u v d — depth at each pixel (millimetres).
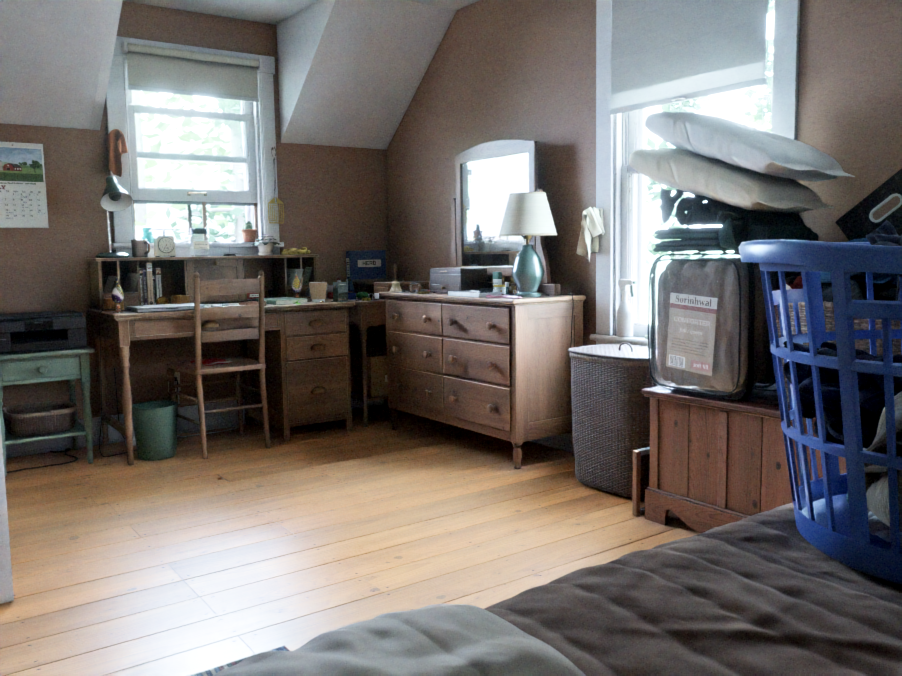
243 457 4118
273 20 4791
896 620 814
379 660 686
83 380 3990
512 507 3241
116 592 2484
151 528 3064
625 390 3242
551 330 3852
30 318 3895
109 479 3750
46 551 2841
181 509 3289
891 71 2724
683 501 2915
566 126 3997
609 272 3811
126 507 3327
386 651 706
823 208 2764
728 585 886
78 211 4325
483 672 667
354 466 3906
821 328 1208
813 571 956
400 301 4493
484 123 4520
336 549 2812
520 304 3704
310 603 2380
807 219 3007
